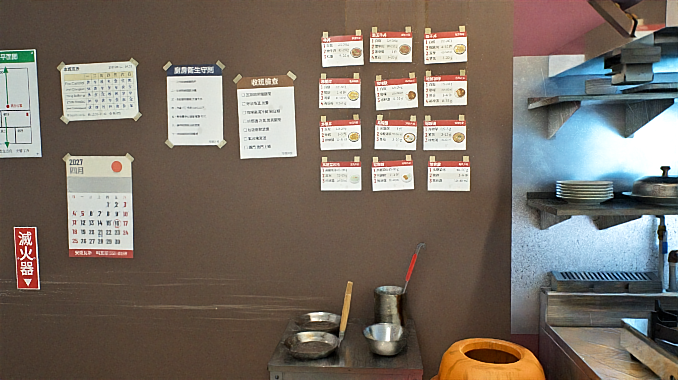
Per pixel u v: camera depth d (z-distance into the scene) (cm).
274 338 186.7
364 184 179.6
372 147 178.4
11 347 196.7
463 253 178.2
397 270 180.7
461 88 174.0
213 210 185.4
